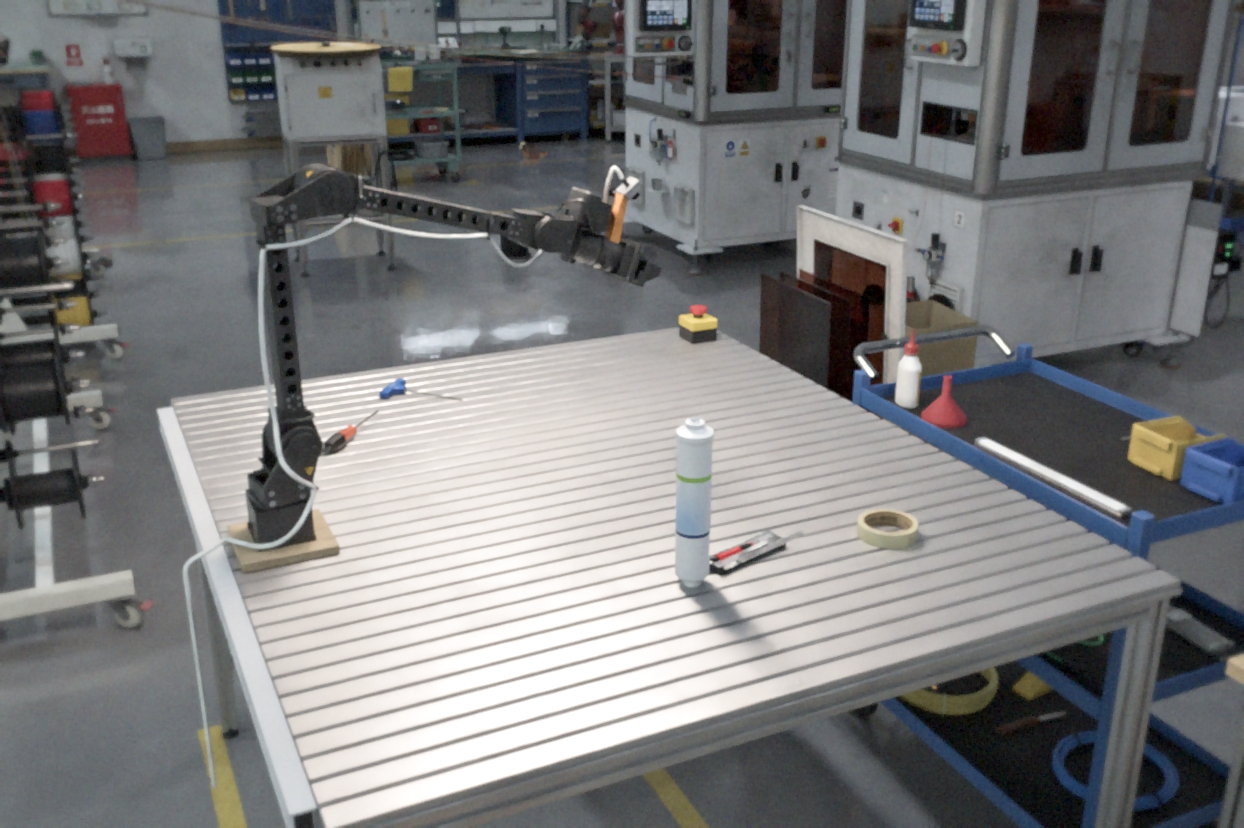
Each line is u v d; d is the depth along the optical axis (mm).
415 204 1904
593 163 10291
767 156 6796
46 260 3516
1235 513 2080
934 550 1908
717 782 2660
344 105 6485
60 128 5602
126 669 3072
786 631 1681
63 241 3699
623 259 2092
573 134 11884
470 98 11651
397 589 1788
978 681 2779
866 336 3074
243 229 7839
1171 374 5218
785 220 6988
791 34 6593
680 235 6963
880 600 1761
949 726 2618
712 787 2644
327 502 2067
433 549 1906
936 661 1637
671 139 6890
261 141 10958
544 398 2547
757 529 1976
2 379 3127
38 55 9925
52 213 5361
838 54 6773
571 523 1994
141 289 6461
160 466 4267
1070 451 2351
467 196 8909
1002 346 2795
